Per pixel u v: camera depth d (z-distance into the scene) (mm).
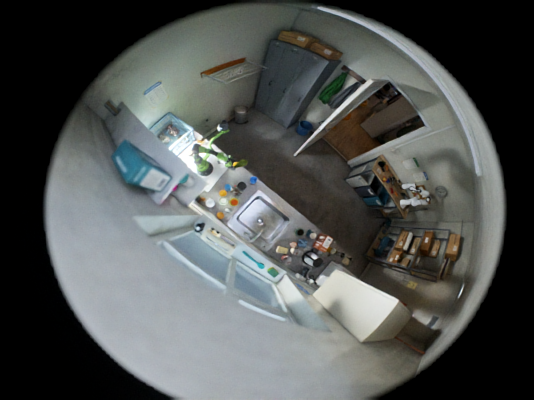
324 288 921
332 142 2742
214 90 1250
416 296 1217
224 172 1371
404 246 2007
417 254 1603
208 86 1102
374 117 2461
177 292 202
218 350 121
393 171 1986
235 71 948
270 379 84
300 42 619
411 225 2419
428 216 1892
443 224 1509
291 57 902
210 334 151
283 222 1648
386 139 2993
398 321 437
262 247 1423
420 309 936
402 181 1984
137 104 552
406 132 2071
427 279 1230
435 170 1174
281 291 981
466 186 672
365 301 568
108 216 169
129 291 105
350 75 1002
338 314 629
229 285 607
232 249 922
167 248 521
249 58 963
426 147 1073
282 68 1155
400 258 2051
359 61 683
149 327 79
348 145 2850
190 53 420
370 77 841
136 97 469
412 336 611
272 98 1878
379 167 1956
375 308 477
